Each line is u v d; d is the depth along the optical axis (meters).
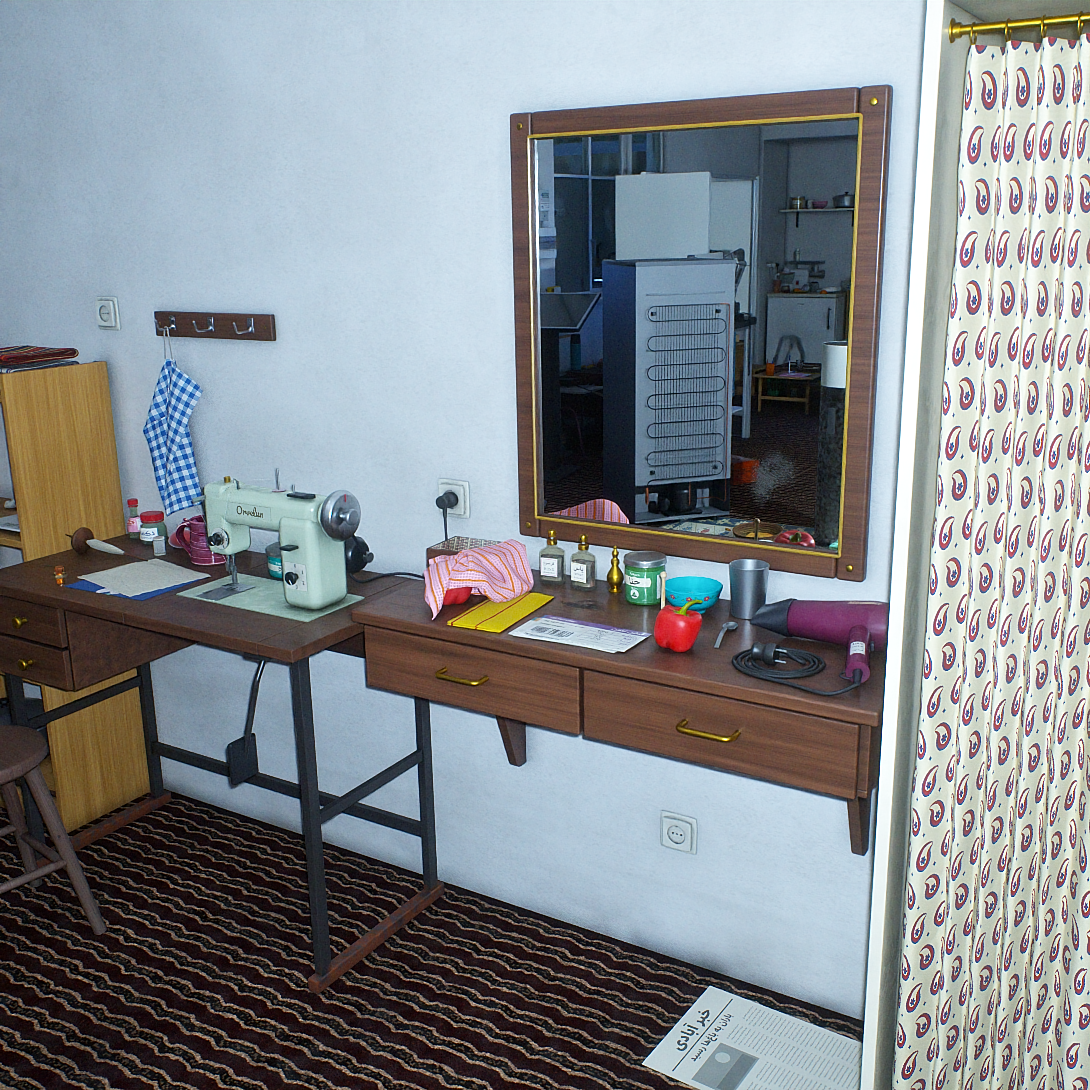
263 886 2.818
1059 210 1.290
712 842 2.394
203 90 2.646
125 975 2.490
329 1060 2.223
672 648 1.960
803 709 1.775
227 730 3.118
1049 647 1.409
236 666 3.039
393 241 2.467
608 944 2.565
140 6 2.688
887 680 1.481
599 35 2.122
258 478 2.839
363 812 2.793
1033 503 1.387
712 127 2.027
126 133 2.805
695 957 2.483
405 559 2.652
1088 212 1.257
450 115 2.323
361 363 2.588
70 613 2.594
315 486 2.746
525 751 2.590
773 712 1.805
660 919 2.508
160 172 2.775
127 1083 2.173
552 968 2.486
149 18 2.682
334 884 2.821
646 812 2.463
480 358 2.419
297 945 2.583
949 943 1.542
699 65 2.038
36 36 2.890
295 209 2.586
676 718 1.900
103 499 3.053
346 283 2.558
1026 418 1.328
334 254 2.557
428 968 2.494
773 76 1.976
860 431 2.010
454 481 2.522
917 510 1.445
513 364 2.380
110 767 3.177
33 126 2.972
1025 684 1.420
